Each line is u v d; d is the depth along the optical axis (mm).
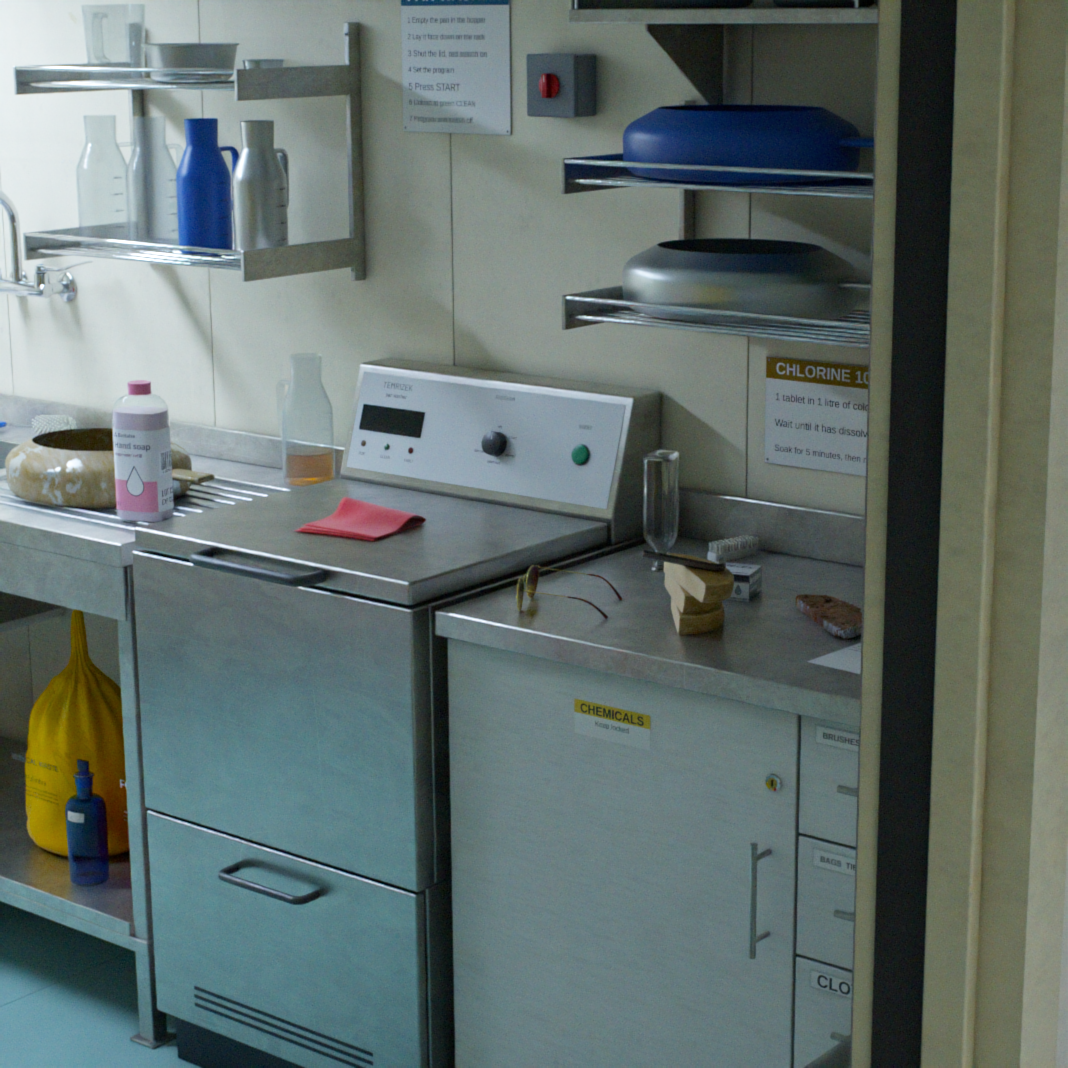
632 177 3301
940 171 1131
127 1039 3905
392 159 3920
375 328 4020
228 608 3477
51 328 4584
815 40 3351
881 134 1151
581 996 3220
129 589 3694
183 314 4329
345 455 3951
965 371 1133
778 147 3113
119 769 4172
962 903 1193
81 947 4289
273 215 3871
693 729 3003
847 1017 2933
